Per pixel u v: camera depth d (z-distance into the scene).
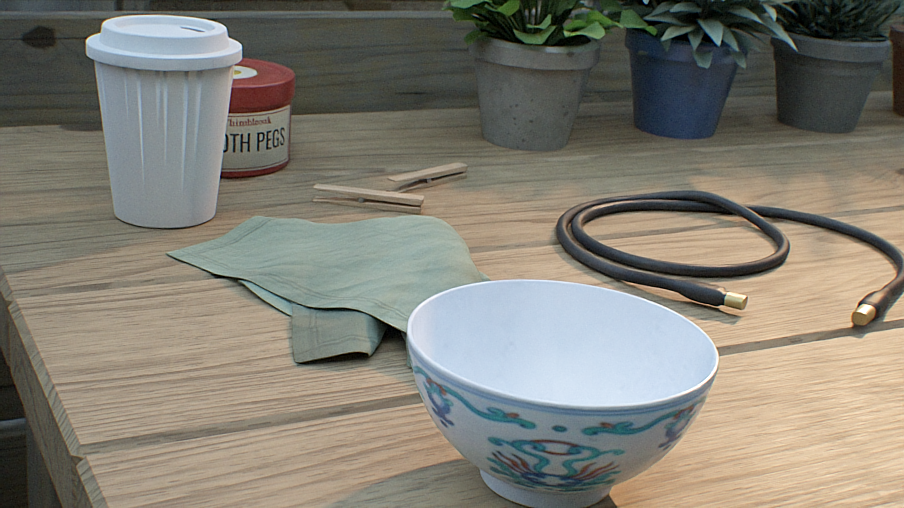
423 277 0.646
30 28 1.037
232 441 0.513
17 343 0.614
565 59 0.950
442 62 1.221
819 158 1.036
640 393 0.520
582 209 0.833
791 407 0.584
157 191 0.738
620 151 1.008
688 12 1.010
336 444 0.517
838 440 0.555
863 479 0.523
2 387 1.129
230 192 0.828
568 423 0.432
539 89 0.960
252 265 0.697
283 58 1.146
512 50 0.947
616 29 1.300
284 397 0.554
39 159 0.865
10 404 1.138
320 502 0.474
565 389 0.534
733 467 0.525
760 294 0.722
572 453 0.440
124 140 0.728
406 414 0.547
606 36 1.297
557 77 0.958
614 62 1.313
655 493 0.499
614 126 1.088
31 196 0.788
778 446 0.546
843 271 0.772
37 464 0.948
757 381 0.608
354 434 0.526
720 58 1.027
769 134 1.104
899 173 1.010
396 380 0.579
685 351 0.507
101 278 0.669
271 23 1.130
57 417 0.528
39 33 1.042
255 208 0.800
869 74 1.105
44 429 0.559
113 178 0.748
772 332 0.669
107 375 0.561
